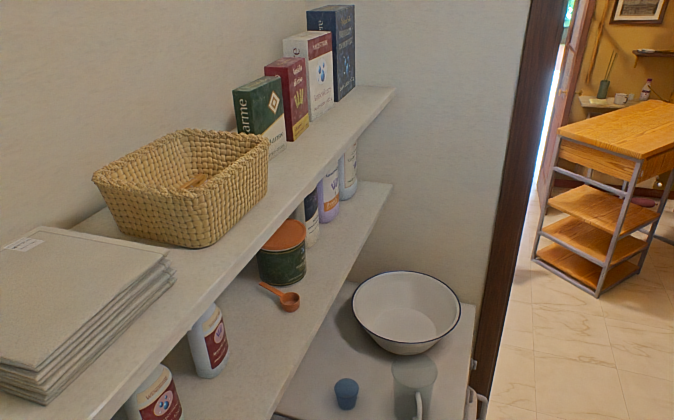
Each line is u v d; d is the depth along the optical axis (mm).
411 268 1592
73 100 625
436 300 1477
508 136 1269
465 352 1360
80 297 428
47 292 435
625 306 2747
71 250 499
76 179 647
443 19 1183
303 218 1077
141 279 468
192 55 850
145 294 467
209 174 742
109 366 414
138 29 718
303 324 891
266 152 669
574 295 2845
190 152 735
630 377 2290
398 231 1537
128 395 406
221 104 962
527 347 2476
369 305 1481
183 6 809
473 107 1264
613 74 3626
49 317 405
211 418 711
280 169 797
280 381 771
